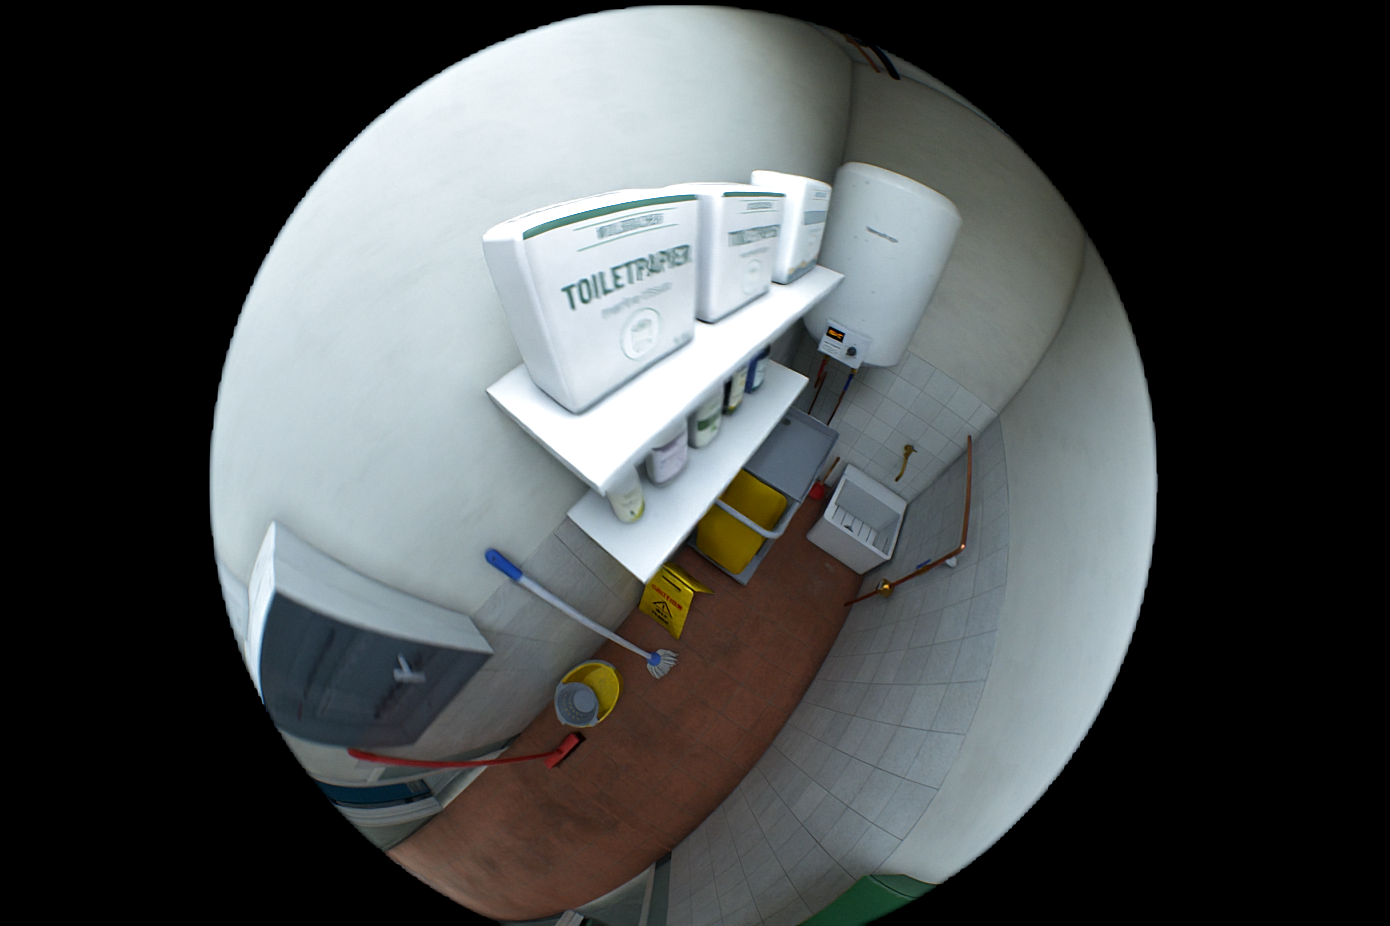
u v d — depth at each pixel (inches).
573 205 6.26
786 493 43.40
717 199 9.71
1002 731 9.34
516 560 22.42
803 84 10.28
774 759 41.83
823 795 23.35
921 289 25.30
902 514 63.82
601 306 8.93
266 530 4.01
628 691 55.10
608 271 8.17
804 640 60.67
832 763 27.97
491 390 12.98
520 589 24.69
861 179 18.86
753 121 12.56
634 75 5.61
